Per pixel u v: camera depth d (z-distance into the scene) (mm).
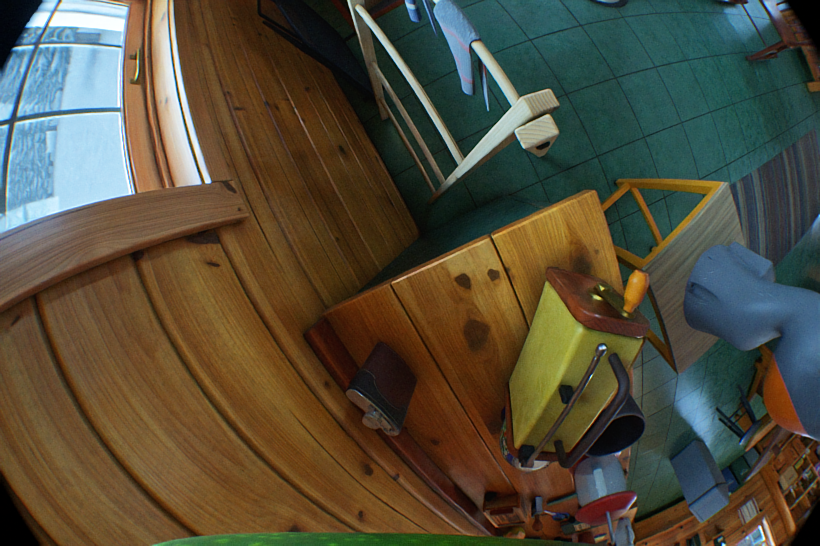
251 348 277
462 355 369
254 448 218
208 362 217
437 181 1108
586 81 783
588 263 285
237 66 394
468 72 330
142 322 161
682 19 389
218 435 187
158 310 184
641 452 1340
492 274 320
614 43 653
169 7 173
